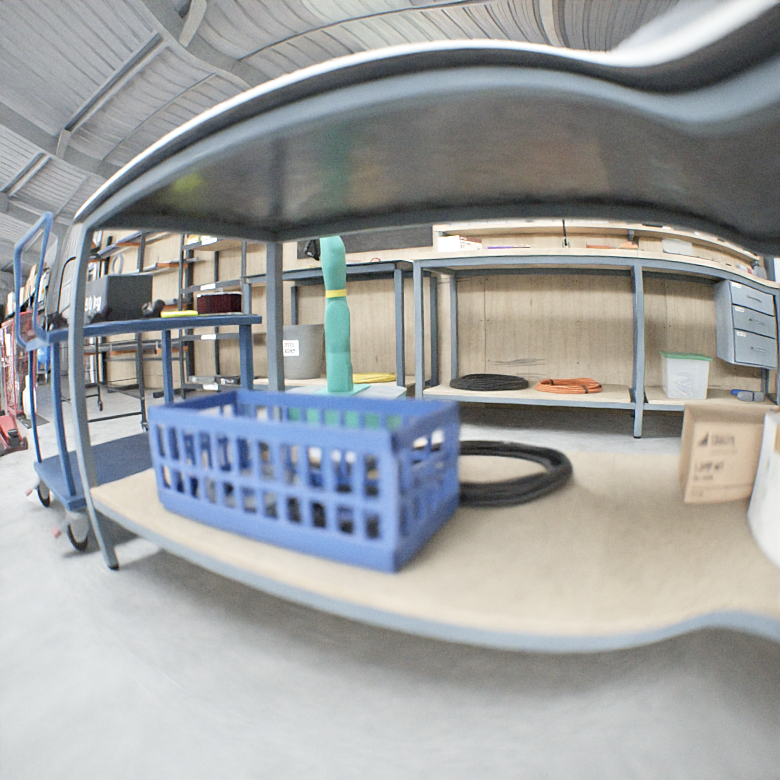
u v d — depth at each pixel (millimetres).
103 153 4218
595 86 380
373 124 667
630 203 1035
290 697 609
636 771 354
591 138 644
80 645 524
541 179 947
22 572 701
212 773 357
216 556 706
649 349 2719
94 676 469
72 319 851
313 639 805
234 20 2371
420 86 472
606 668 608
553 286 2936
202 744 389
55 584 683
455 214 1265
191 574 1015
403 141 752
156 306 1333
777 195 541
